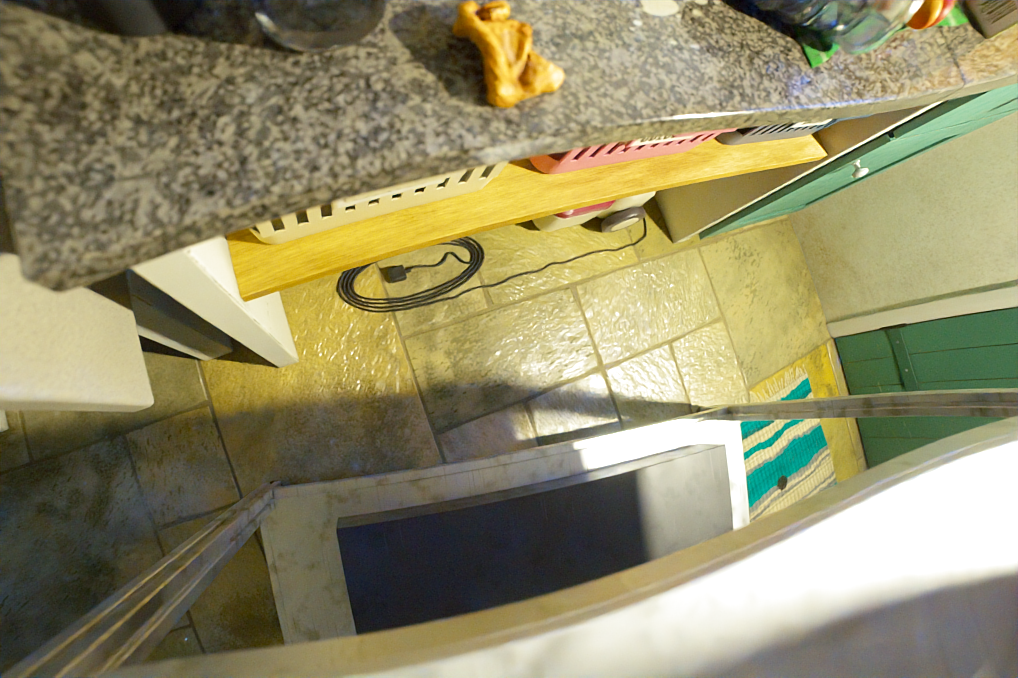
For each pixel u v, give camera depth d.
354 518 0.875
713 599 0.246
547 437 1.188
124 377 0.422
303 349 1.073
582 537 0.912
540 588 0.875
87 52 0.208
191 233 0.221
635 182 0.663
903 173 1.122
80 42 0.208
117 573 0.880
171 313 0.641
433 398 1.132
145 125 0.211
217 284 0.413
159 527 0.925
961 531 0.315
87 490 0.891
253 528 0.678
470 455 1.133
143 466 0.935
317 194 0.241
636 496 0.954
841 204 1.332
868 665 0.271
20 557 0.835
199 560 0.425
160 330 0.673
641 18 0.310
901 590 0.289
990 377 1.074
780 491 1.354
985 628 0.305
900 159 1.046
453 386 1.148
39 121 0.197
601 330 1.269
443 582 0.833
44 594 0.836
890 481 0.316
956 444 0.376
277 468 1.018
